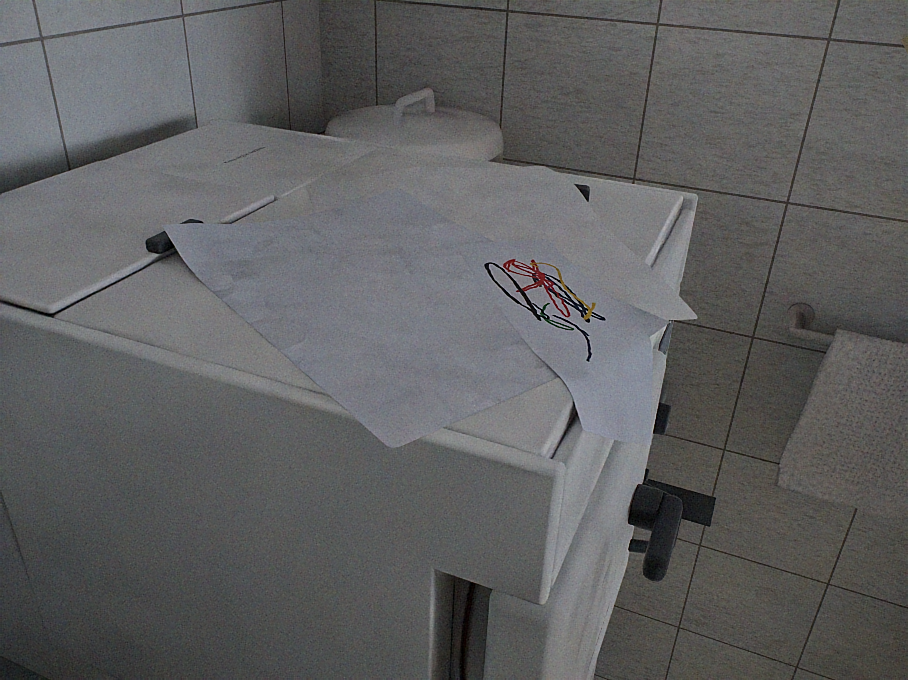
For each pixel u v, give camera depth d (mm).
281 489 447
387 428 388
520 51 1065
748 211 1040
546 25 1036
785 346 1101
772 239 1043
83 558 573
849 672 1307
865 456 1041
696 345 1154
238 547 490
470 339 468
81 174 699
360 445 406
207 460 463
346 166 759
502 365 444
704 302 1120
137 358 447
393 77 1155
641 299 527
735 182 1030
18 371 499
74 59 785
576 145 1092
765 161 1004
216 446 454
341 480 424
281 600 497
